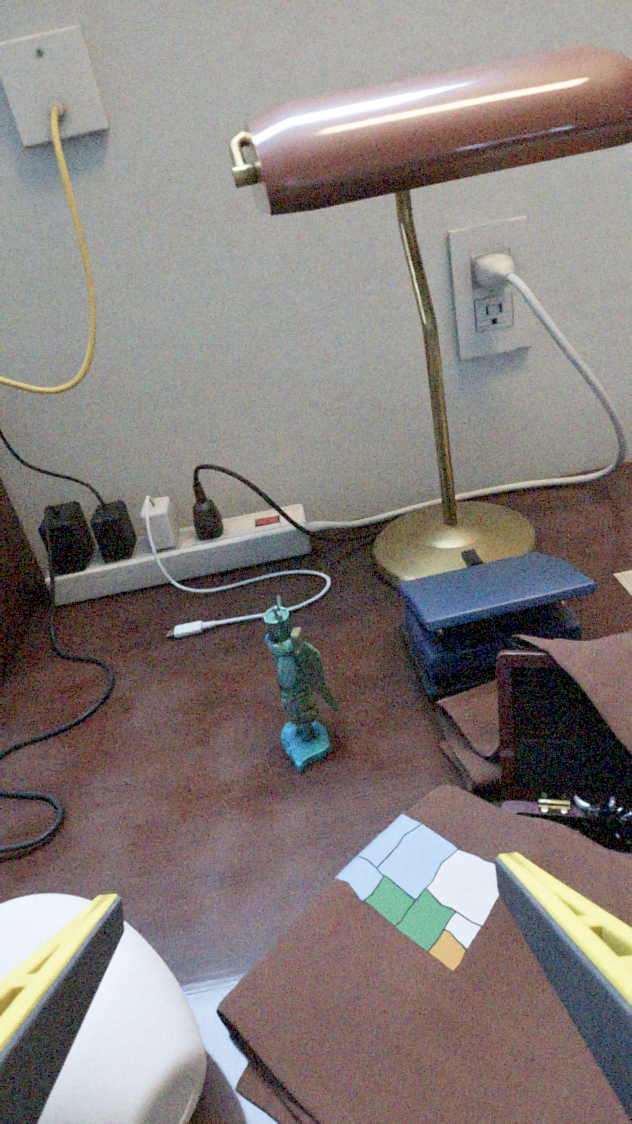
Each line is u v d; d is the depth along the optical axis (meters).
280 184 0.380
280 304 0.639
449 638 0.478
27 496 0.704
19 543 0.675
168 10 0.528
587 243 0.638
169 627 0.614
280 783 0.439
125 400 0.668
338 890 0.349
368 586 0.612
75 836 0.432
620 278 0.655
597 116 0.385
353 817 0.407
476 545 0.596
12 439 0.675
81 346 0.640
